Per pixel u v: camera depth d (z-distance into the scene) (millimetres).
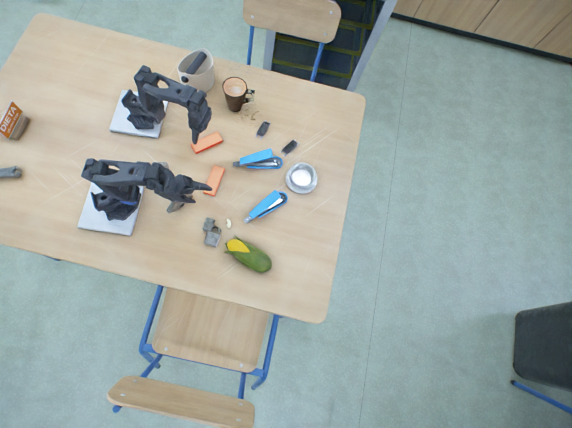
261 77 1336
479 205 2108
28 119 1195
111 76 1280
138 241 1107
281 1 1410
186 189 942
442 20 2381
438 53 2441
